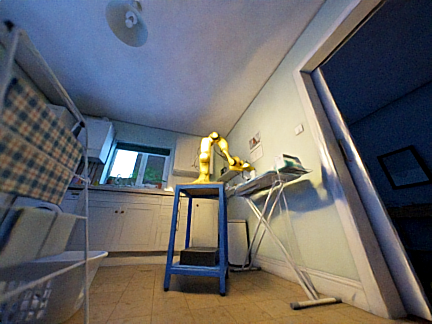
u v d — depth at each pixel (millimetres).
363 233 949
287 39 1736
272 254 1624
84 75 2190
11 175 479
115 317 746
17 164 493
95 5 1499
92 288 1099
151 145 3125
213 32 1687
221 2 1464
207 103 2633
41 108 549
